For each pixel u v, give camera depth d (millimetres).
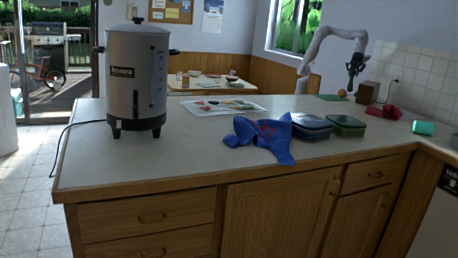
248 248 1077
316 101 1885
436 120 1775
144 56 888
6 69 2338
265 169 931
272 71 3608
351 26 2422
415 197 1383
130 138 1029
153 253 892
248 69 4154
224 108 1448
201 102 1482
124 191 749
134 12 3223
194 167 877
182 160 912
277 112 1539
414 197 1389
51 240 1610
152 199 821
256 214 1026
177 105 1478
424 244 1313
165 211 855
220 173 862
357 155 1119
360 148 1160
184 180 816
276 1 3595
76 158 842
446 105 1711
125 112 935
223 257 1034
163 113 1028
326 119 1331
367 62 2298
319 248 1329
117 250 831
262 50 3765
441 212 1236
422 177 1347
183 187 823
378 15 2153
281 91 3454
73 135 996
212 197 911
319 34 2021
